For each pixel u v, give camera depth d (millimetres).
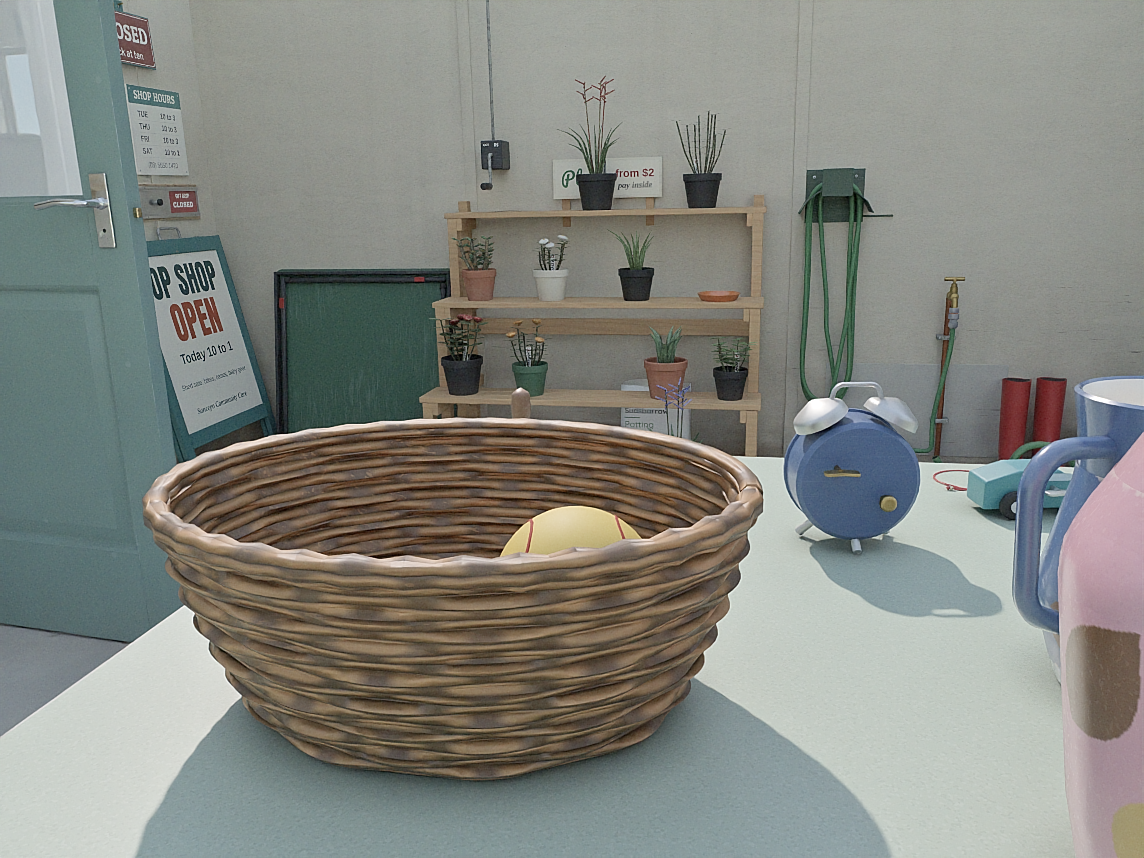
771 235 3294
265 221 3660
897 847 403
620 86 3269
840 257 3266
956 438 3339
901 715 503
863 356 3336
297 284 3677
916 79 3079
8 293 2059
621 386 3278
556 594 398
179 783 459
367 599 397
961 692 524
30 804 446
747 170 3255
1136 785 321
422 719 427
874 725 494
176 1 3428
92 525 2144
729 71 3186
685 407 2956
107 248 1934
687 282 3394
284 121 3543
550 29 3268
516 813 430
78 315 2006
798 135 3187
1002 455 3163
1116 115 2991
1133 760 319
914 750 471
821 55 3117
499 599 395
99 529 2143
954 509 819
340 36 3420
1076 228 3096
